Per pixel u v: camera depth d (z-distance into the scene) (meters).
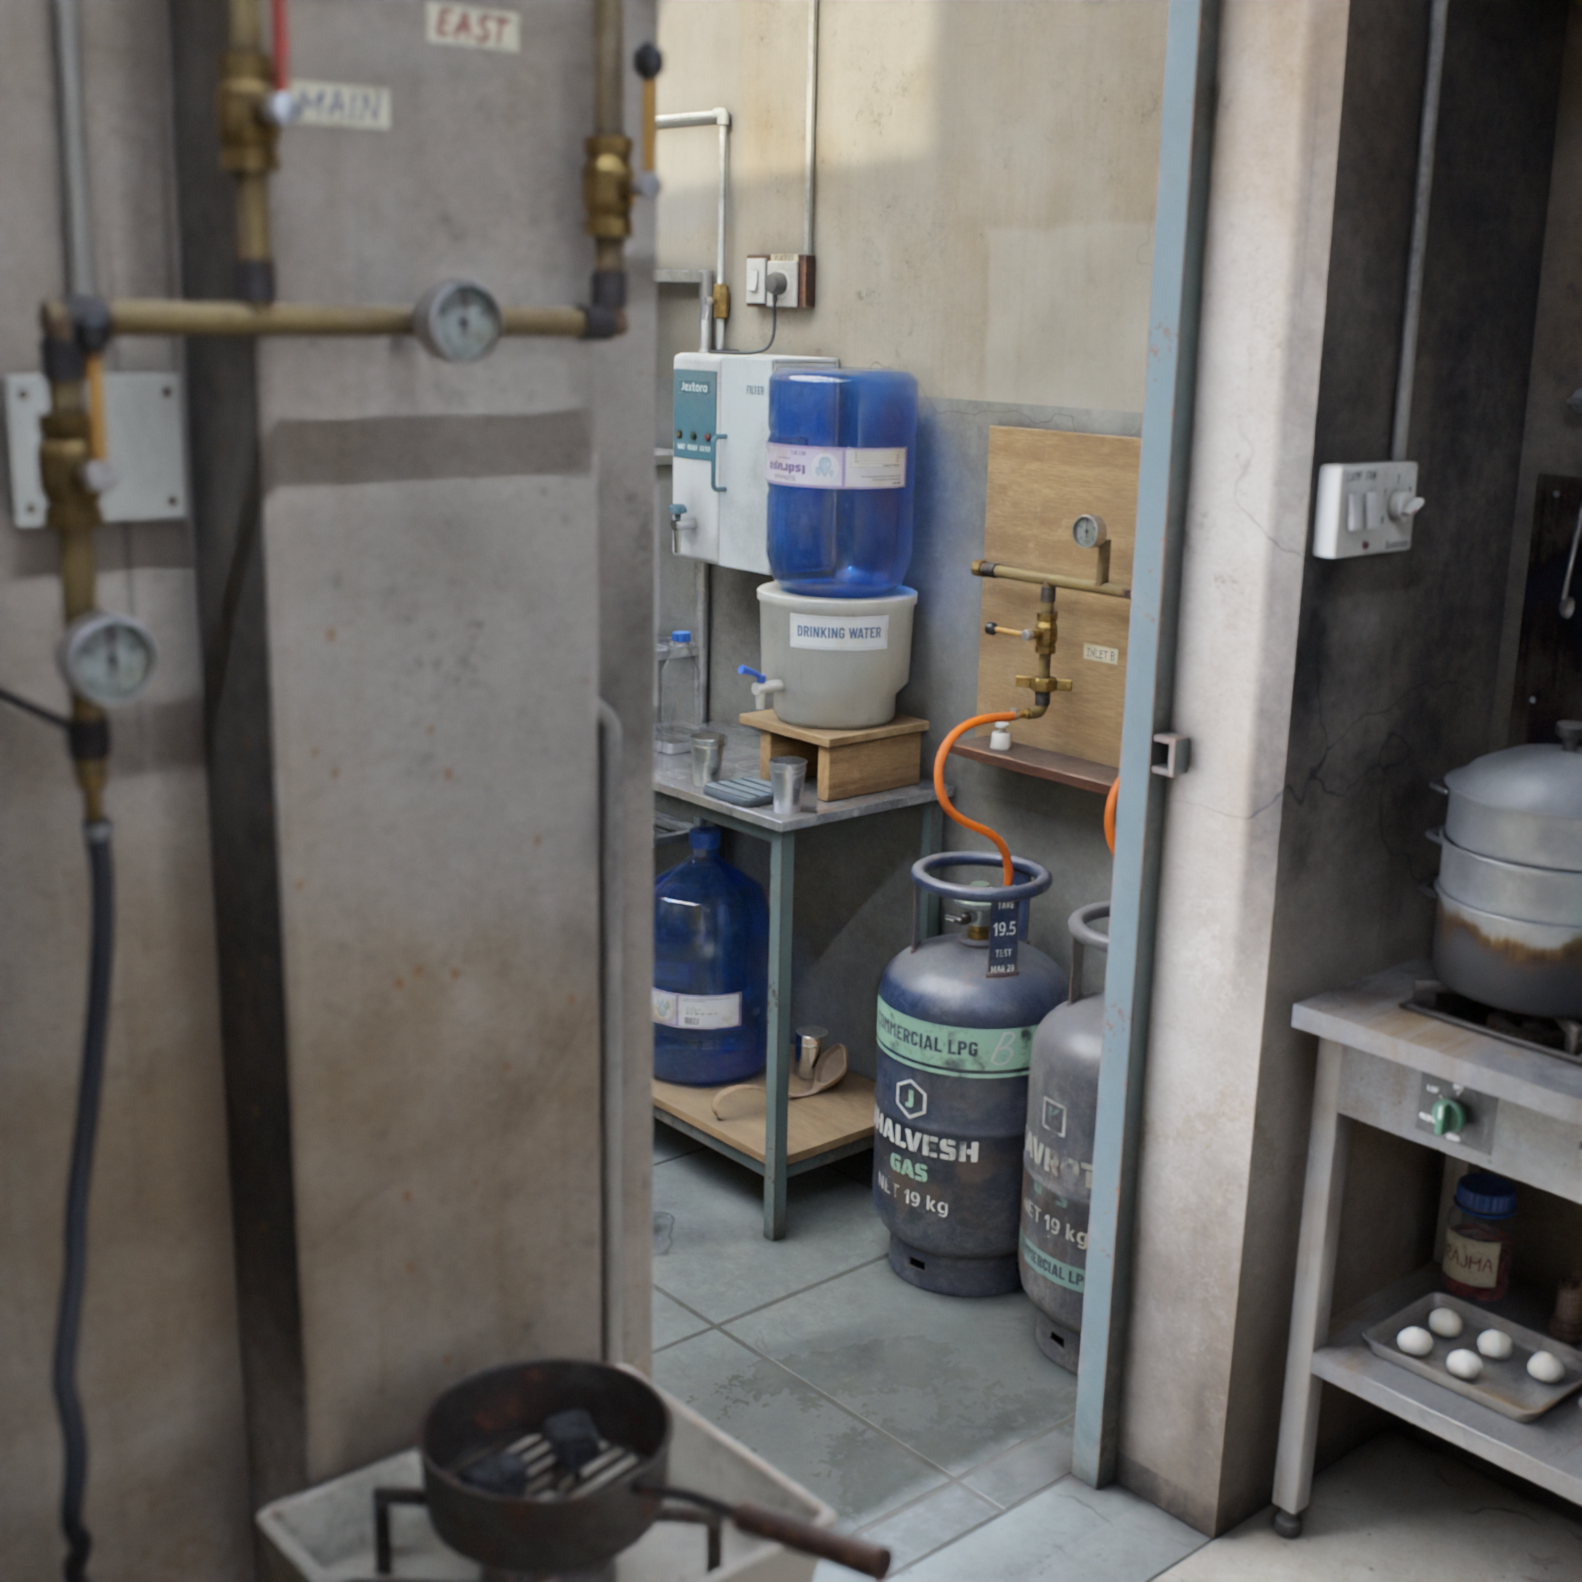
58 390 1.128
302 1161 1.416
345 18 1.257
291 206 1.260
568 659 1.481
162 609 1.382
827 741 3.346
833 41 3.489
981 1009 3.133
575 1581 1.415
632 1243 1.812
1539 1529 2.681
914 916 3.257
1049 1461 2.825
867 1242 3.480
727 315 3.812
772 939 3.343
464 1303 1.541
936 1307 3.258
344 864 1.387
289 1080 1.401
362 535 1.343
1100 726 3.221
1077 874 3.336
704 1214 3.572
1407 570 2.470
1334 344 2.265
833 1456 2.826
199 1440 1.542
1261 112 2.261
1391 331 2.338
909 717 3.528
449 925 1.458
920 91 3.345
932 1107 3.189
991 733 3.417
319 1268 1.443
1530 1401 2.457
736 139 3.731
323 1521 1.467
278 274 1.263
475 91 1.330
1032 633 3.175
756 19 3.637
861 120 3.465
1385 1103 2.416
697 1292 3.289
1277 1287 2.622
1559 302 2.530
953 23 3.263
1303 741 2.390
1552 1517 2.709
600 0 1.321
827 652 3.345
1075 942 3.020
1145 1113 2.633
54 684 1.341
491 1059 1.510
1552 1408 2.444
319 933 1.385
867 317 3.528
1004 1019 3.135
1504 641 2.663
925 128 3.349
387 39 1.280
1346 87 2.181
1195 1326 2.619
